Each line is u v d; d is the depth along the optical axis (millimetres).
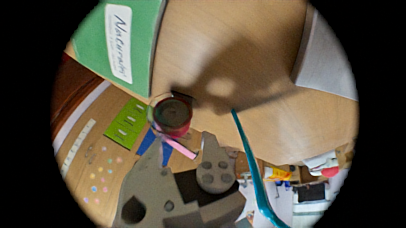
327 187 1252
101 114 934
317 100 79
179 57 90
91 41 65
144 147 1103
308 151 178
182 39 75
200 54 84
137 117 1220
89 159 643
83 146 649
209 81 106
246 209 1883
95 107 908
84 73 731
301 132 131
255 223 1729
